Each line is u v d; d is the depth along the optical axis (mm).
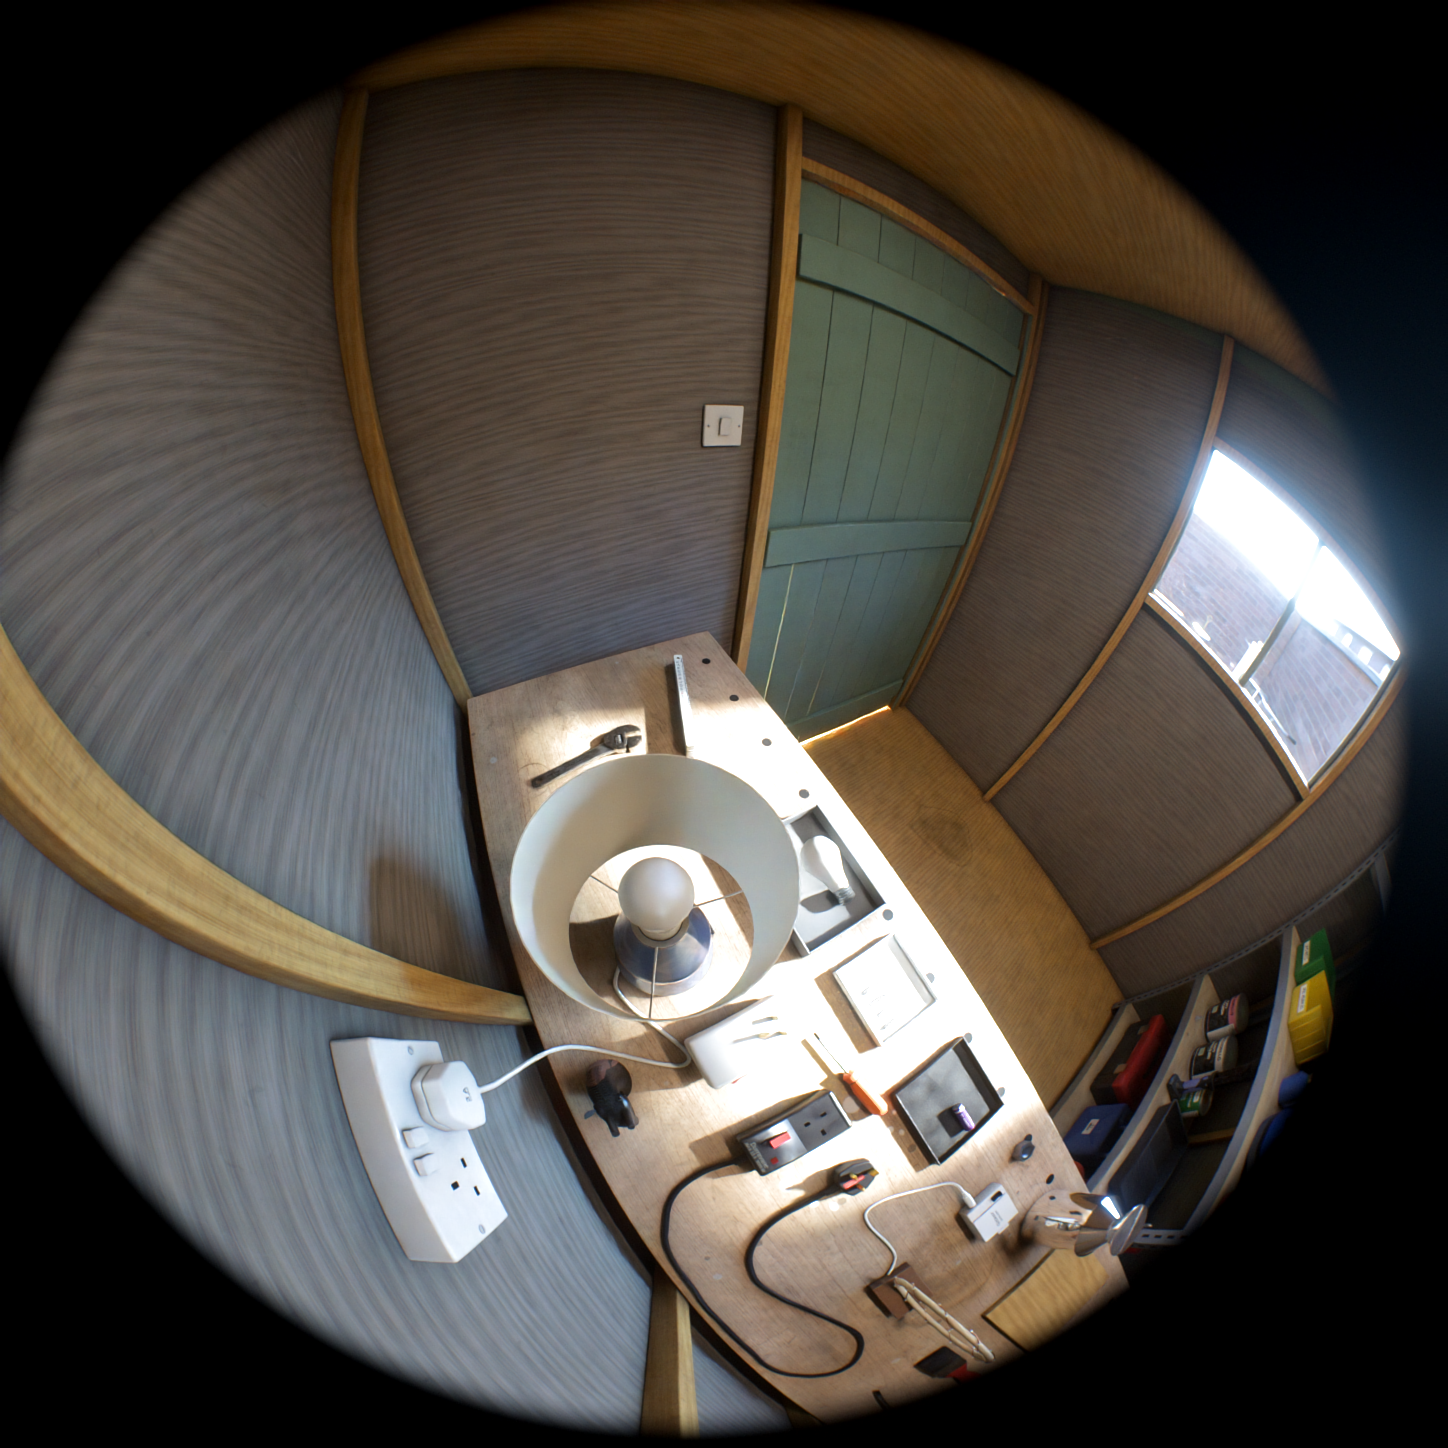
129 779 59
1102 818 1011
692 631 1043
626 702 781
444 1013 242
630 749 694
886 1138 284
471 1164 127
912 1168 242
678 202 308
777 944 243
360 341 291
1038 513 992
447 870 455
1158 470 503
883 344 619
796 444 764
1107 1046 630
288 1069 82
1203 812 579
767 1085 356
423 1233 55
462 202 201
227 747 138
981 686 1495
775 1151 276
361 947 175
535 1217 152
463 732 812
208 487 114
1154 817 783
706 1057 347
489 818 601
